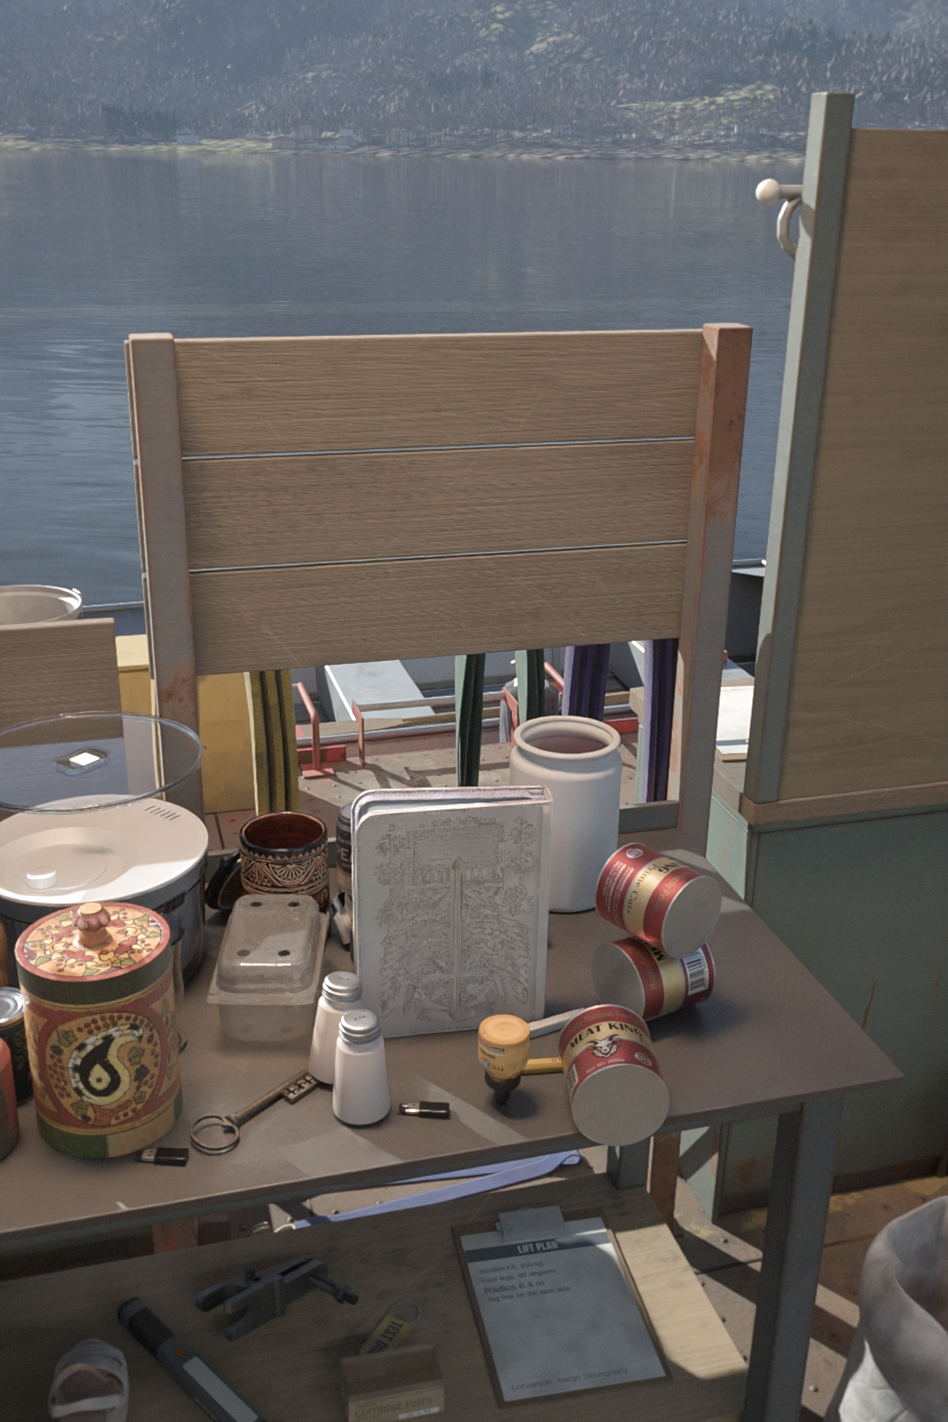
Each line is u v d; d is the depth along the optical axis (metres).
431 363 1.753
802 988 1.590
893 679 2.052
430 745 4.710
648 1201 2.065
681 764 2.024
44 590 2.256
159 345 1.609
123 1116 1.296
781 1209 1.549
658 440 1.885
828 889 2.184
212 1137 1.336
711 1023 1.523
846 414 1.872
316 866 1.619
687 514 1.926
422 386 1.761
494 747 4.285
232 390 1.700
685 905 1.449
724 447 1.848
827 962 2.239
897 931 2.255
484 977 1.483
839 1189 2.460
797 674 2.004
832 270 1.786
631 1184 2.088
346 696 5.468
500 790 1.448
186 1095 1.395
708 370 1.824
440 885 1.430
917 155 1.764
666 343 1.827
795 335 1.825
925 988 2.318
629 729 4.397
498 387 1.788
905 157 1.761
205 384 1.689
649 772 2.134
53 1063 1.273
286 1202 2.420
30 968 1.249
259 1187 1.273
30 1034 1.284
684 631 1.972
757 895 2.151
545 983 1.502
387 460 1.784
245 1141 1.331
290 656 1.847
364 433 1.763
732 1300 2.227
